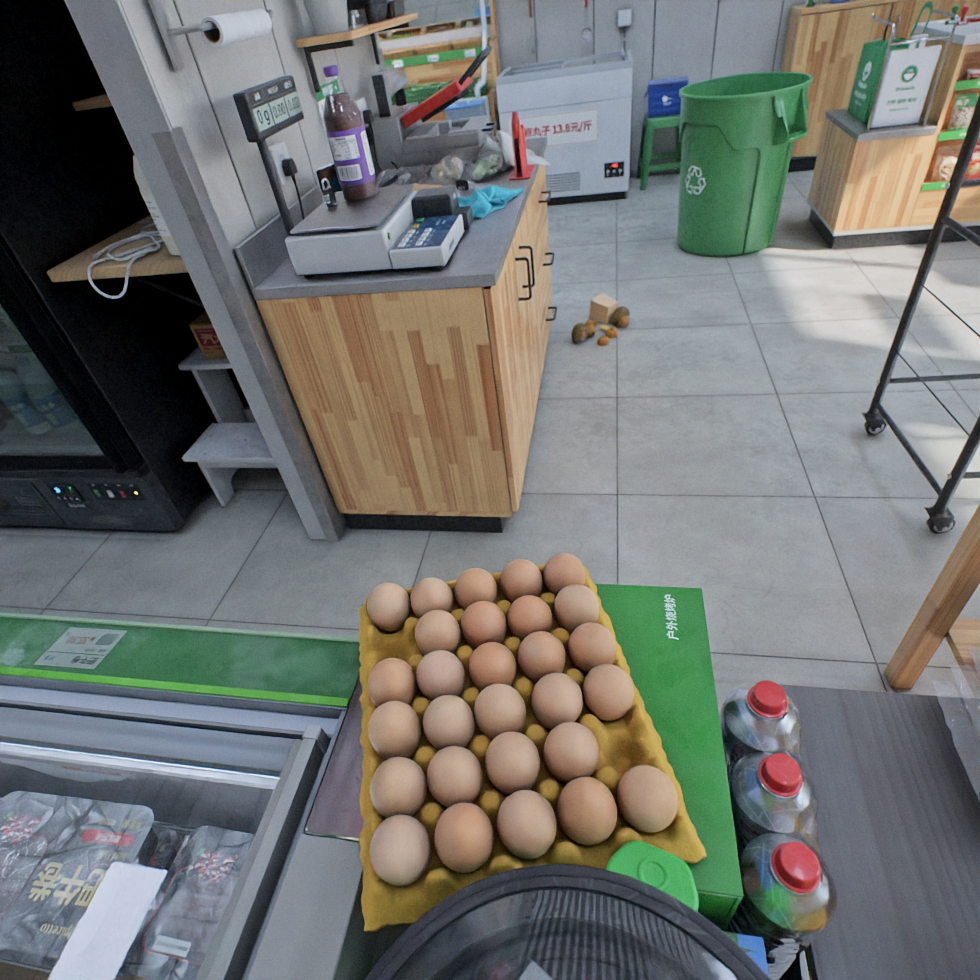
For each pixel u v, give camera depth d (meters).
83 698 0.647
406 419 1.659
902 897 0.572
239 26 1.240
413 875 0.413
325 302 1.460
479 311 1.408
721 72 4.254
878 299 2.747
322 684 0.603
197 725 0.611
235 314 1.468
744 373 2.429
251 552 2.000
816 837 0.619
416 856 0.413
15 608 1.943
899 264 2.989
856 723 0.701
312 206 1.744
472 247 1.485
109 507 2.067
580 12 4.164
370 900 0.424
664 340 2.721
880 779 0.652
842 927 0.560
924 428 2.029
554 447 2.221
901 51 2.652
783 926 0.440
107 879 0.619
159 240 1.629
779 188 3.149
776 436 2.100
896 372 2.296
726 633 1.530
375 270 1.451
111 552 2.094
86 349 1.719
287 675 0.618
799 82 3.040
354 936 0.449
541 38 4.297
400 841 0.412
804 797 0.489
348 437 1.739
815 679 1.405
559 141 4.181
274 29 1.582
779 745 0.535
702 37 4.144
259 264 1.485
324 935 0.435
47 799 0.694
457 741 0.481
